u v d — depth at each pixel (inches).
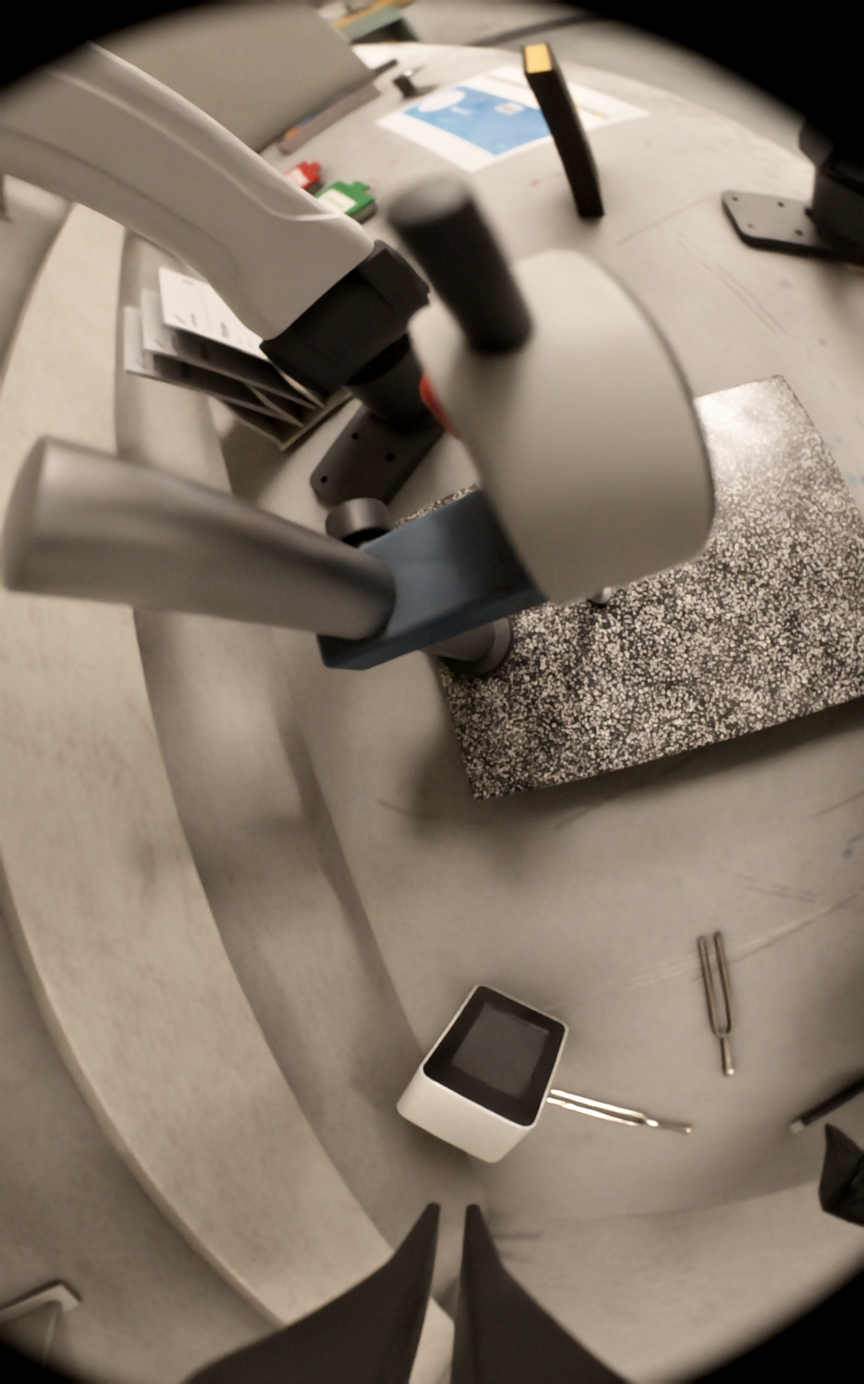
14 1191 3.40
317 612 3.96
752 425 5.48
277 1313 3.84
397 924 11.83
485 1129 6.55
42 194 10.53
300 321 5.94
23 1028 5.64
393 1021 14.01
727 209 4.78
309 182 11.75
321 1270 5.28
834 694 5.24
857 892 5.79
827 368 5.07
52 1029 5.60
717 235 5.46
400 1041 13.81
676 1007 7.95
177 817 8.84
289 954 11.93
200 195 2.83
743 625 6.11
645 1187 7.56
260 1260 4.69
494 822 10.35
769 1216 5.35
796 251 4.24
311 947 12.70
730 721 6.33
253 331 5.57
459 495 8.68
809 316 4.87
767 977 6.83
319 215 3.84
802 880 6.60
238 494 14.41
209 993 7.65
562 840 9.52
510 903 10.17
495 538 4.26
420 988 11.53
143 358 8.78
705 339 6.65
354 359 6.83
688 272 6.33
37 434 8.23
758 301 5.56
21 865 5.79
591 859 9.17
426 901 11.34
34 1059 5.47
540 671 8.09
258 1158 6.33
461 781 10.74
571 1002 9.33
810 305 4.73
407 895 11.63
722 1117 6.81
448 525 4.51
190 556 2.62
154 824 8.32
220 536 2.76
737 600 6.13
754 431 5.48
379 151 10.45
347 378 7.37
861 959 5.50
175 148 2.02
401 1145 11.36
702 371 6.90
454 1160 12.73
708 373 6.83
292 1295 4.39
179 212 2.95
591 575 2.40
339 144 11.55
